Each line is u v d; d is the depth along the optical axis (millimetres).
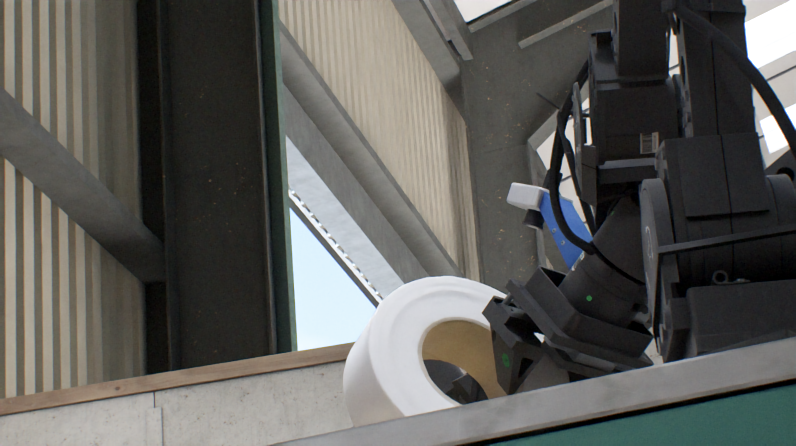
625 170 1585
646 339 1629
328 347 6062
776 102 1098
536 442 887
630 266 1590
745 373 860
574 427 890
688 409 866
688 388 867
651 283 1178
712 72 1169
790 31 18988
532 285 1621
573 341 1588
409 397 1582
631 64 1526
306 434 5999
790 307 1085
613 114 1541
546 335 1583
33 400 6240
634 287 1596
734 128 1165
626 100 1536
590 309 1602
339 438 921
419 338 1621
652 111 1541
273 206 9528
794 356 854
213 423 6083
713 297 1089
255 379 6097
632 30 1506
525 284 1628
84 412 6198
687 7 1163
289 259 9461
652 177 1588
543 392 891
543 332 1586
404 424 911
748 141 1156
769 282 1091
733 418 858
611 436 875
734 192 1144
